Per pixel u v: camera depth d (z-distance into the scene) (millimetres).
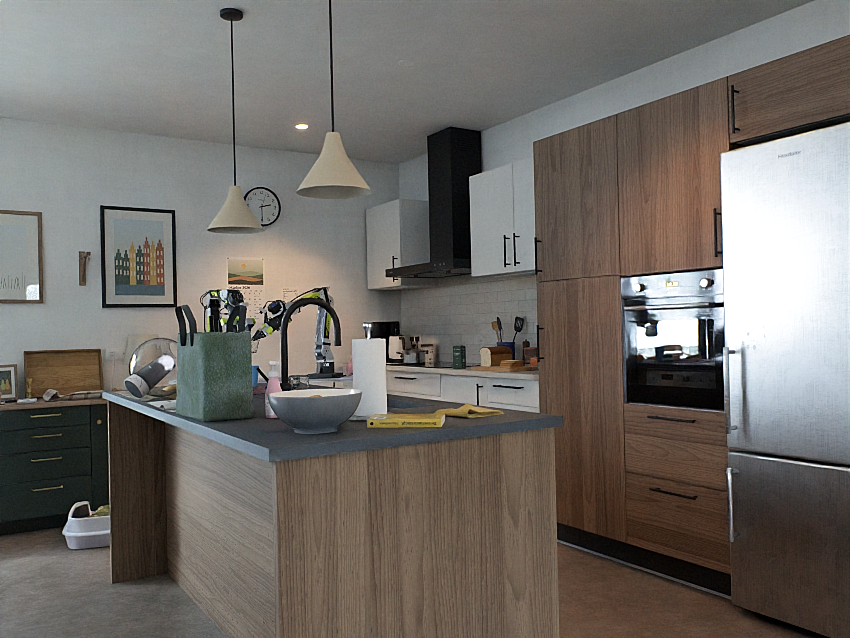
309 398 1836
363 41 3646
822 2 3268
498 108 4816
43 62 3825
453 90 4430
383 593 1836
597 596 3187
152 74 4039
